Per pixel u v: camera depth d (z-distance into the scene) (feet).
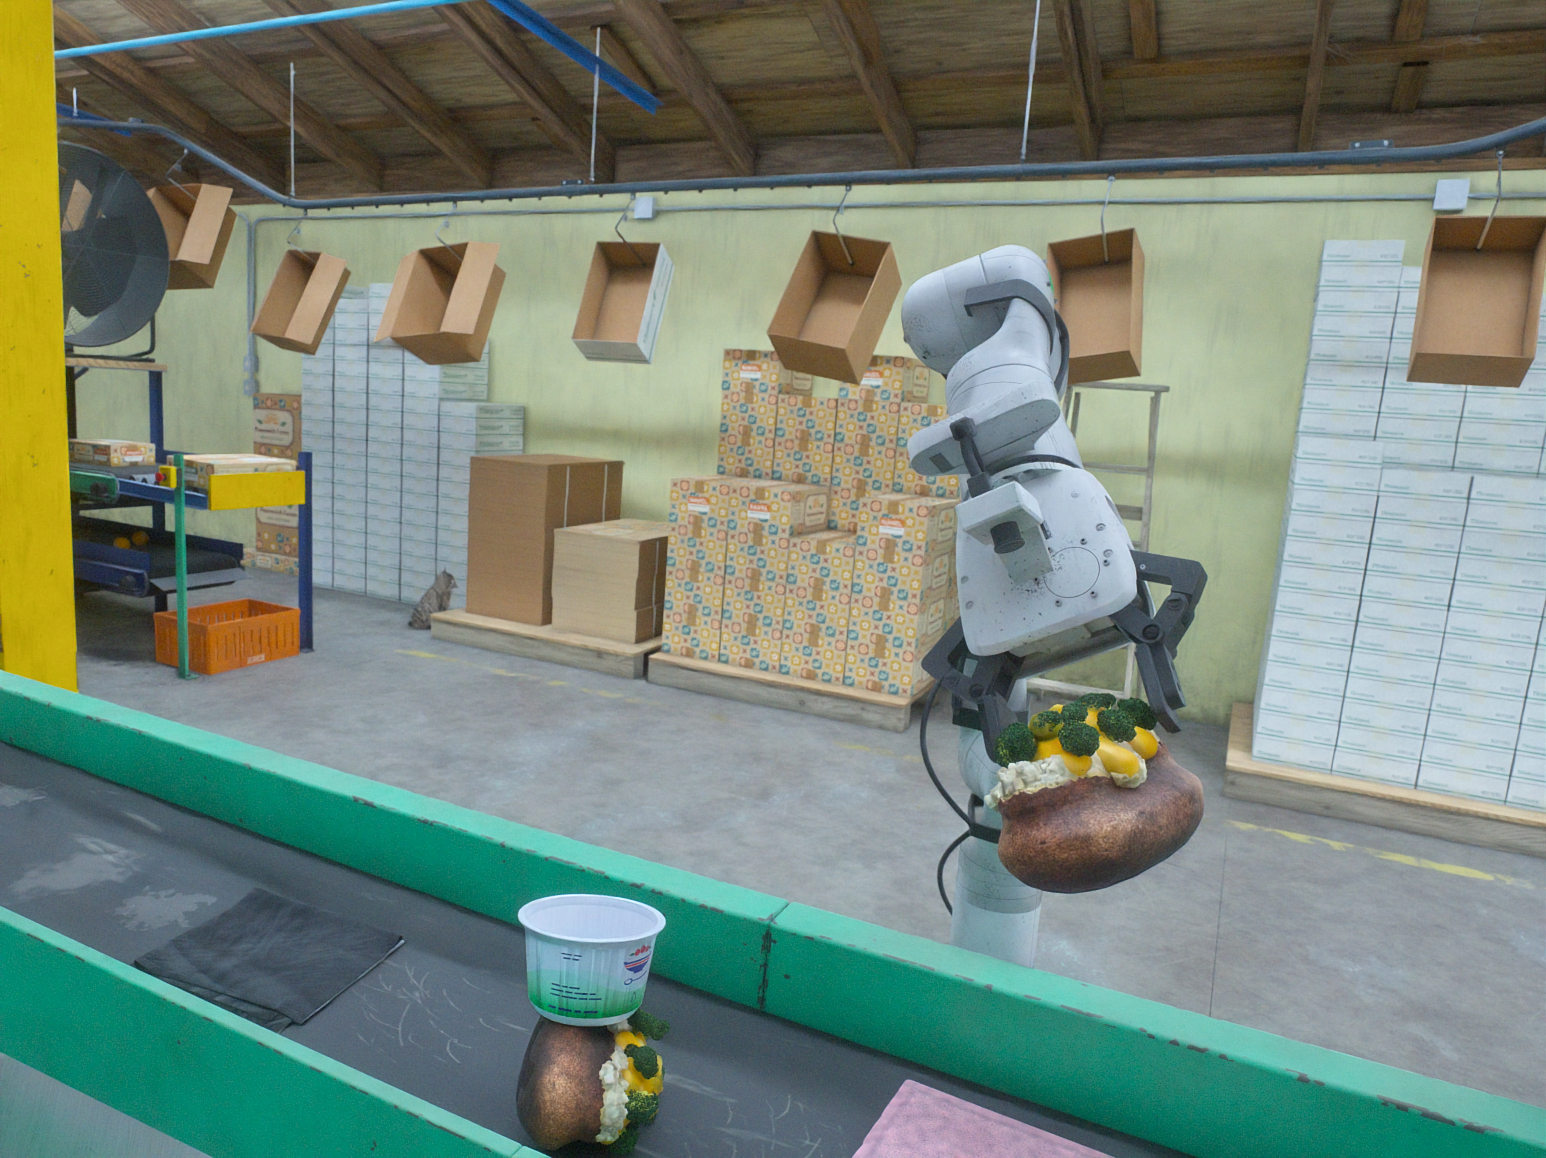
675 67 15.349
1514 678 11.502
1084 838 1.573
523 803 11.127
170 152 23.495
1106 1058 2.348
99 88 21.106
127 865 3.215
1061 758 1.642
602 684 15.839
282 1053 1.988
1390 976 8.611
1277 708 12.600
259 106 18.872
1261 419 14.965
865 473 16.050
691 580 15.920
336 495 21.031
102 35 19.013
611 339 15.184
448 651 17.140
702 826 10.849
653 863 2.991
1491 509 11.411
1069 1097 2.397
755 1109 2.333
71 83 20.844
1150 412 14.074
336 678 15.189
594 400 19.853
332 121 20.251
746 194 18.016
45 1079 2.364
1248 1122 2.228
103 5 18.006
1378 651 12.050
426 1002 2.639
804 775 12.536
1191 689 15.813
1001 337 2.252
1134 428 15.734
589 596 17.005
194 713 13.222
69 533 8.340
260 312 17.743
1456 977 8.654
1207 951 8.864
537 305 20.164
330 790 3.356
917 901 9.480
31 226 7.780
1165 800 1.659
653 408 19.316
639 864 2.978
